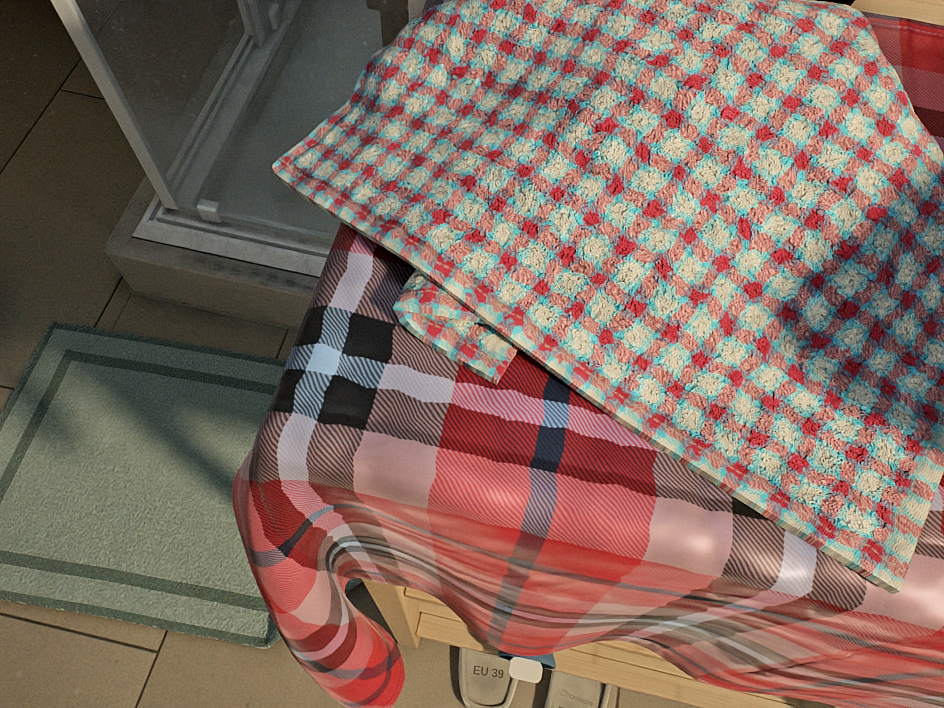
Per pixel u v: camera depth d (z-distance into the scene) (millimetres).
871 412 244
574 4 274
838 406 245
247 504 256
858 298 244
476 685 913
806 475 232
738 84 249
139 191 1128
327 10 1429
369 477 230
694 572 229
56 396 1081
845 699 395
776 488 229
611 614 316
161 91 1389
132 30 1463
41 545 980
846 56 254
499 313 246
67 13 780
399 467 229
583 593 282
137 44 1445
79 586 956
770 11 260
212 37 1465
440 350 251
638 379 244
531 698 924
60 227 1231
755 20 257
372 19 1432
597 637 409
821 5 264
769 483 230
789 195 244
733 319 247
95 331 1133
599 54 261
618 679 783
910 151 250
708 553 223
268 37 1288
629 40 259
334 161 296
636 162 247
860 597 221
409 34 303
